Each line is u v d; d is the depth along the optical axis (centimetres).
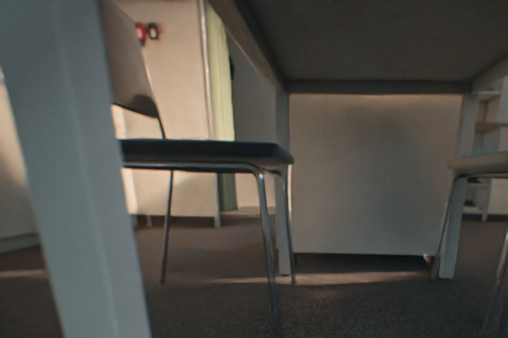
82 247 23.5
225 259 161.9
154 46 227.3
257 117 343.2
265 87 334.5
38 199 22.5
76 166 21.8
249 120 344.3
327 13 67.9
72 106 20.7
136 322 28.0
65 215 22.8
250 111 341.7
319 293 116.1
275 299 76.2
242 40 82.0
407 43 82.0
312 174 137.3
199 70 231.0
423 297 113.9
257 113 342.1
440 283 129.9
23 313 95.1
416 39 79.6
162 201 259.6
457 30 74.5
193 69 230.9
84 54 21.5
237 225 278.1
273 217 339.7
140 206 261.3
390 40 80.4
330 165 136.0
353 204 140.5
